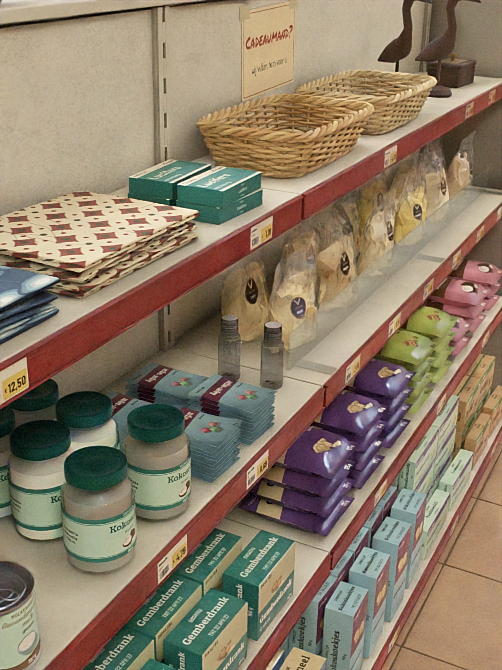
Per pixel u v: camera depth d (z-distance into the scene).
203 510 1.070
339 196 1.387
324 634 1.567
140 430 0.999
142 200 1.168
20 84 1.050
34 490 0.970
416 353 1.849
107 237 0.955
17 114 1.056
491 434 2.454
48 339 0.813
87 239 0.948
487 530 2.309
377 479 1.673
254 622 1.275
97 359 1.314
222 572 1.304
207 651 1.135
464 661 1.890
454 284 2.286
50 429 0.997
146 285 0.940
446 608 2.040
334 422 1.593
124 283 0.939
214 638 1.152
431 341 1.915
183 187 1.131
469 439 2.261
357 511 1.581
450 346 2.080
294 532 1.522
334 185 1.362
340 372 1.409
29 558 0.981
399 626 1.790
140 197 1.168
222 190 1.110
